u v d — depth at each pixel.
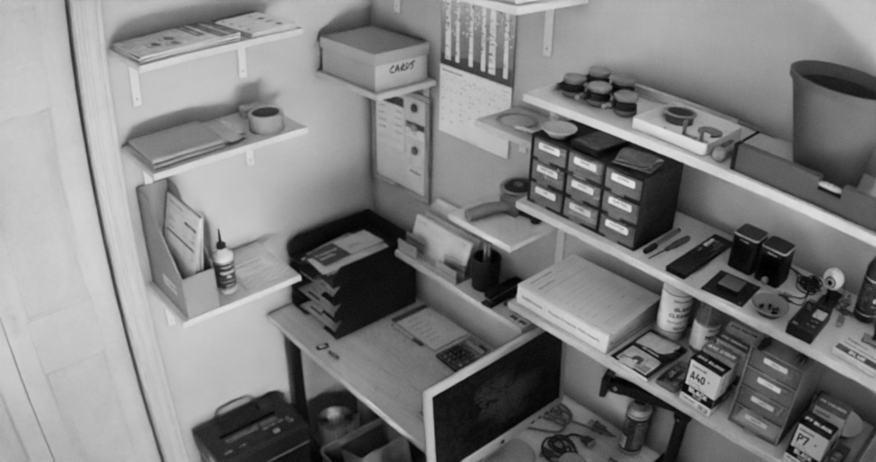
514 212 1.968
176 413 2.439
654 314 1.814
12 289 1.902
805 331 1.282
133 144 1.916
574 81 1.578
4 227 1.831
